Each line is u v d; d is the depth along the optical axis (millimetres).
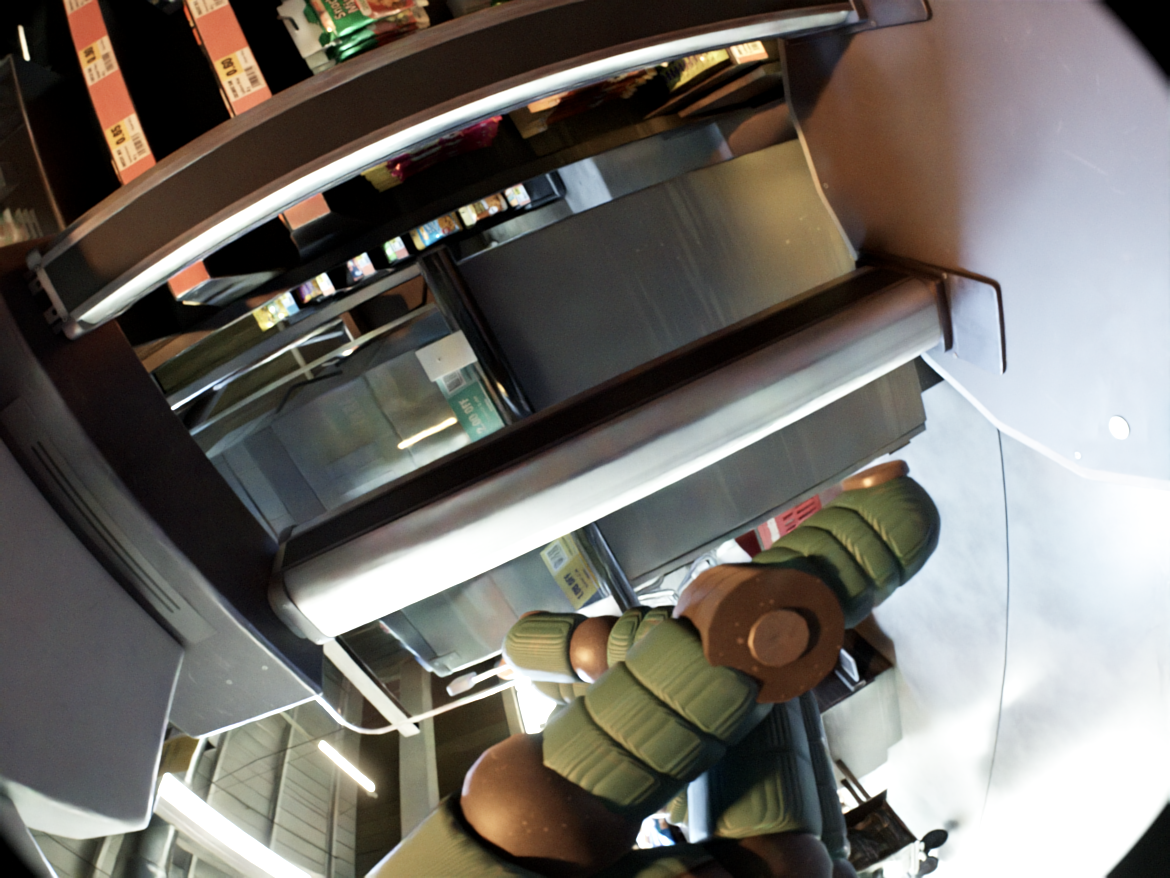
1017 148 333
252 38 788
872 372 526
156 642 391
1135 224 266
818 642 64
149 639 384
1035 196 344
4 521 285
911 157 452
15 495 306
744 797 63
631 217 729
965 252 459
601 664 101
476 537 492
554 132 957
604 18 340
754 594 64
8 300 283
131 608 383
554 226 715
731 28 359
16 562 281
